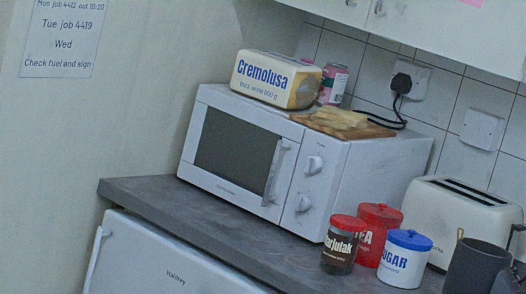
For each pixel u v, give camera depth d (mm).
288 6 3318
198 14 3084
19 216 2876
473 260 2545
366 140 2862
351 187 2870
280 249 2786
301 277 2634
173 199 2978
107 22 2879
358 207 2813
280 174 2909
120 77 2963
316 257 2787
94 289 3014
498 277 2536
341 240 2676
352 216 2738
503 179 2976
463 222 2823
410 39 2773
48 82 2810
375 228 2778
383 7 2822
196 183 3083
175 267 2838
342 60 3292
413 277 2706
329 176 2815
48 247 2973
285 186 2898
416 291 2710
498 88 2988
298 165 2874
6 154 2790
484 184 3009
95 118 2948
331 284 2633
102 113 2959
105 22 2874
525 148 2939
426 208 2887
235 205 3042
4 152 2784
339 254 2681
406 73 3111
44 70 2788
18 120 2783
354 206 2903
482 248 2623
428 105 3116
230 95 3029
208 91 3061
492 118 2955
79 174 2969
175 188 3071
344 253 2681
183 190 3069
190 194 3049
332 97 3106
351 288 2636
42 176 2887
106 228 2990
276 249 2780
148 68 3020
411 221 2914
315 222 2839
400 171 2996
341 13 2900
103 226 2997
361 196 2911
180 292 2827
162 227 2877
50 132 2862
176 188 3073
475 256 2542
